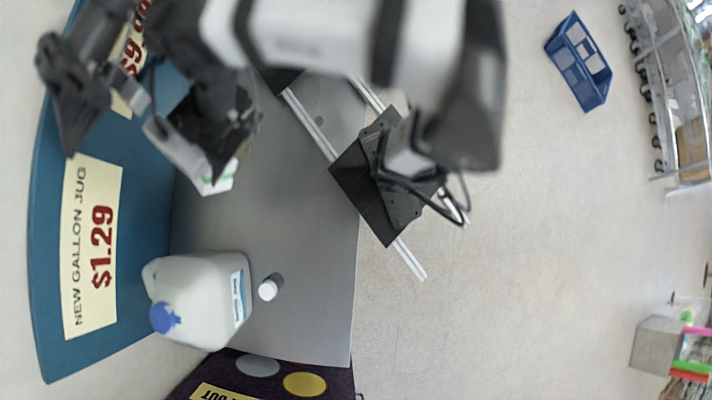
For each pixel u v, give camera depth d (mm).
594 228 1471
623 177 1552
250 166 606
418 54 140
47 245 208
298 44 176
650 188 1540
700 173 1138
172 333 326
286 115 630
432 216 1481
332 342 539
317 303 555
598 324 1320
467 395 1269
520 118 1607
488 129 142
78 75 172
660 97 1547
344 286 563
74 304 245
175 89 567
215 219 581
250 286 545
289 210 591
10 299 130
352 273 569
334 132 625
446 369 1310
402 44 144
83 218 292
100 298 311
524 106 1624
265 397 634
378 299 1392
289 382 740
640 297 1333
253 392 644
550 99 1645
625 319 1304
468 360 1318
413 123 280
